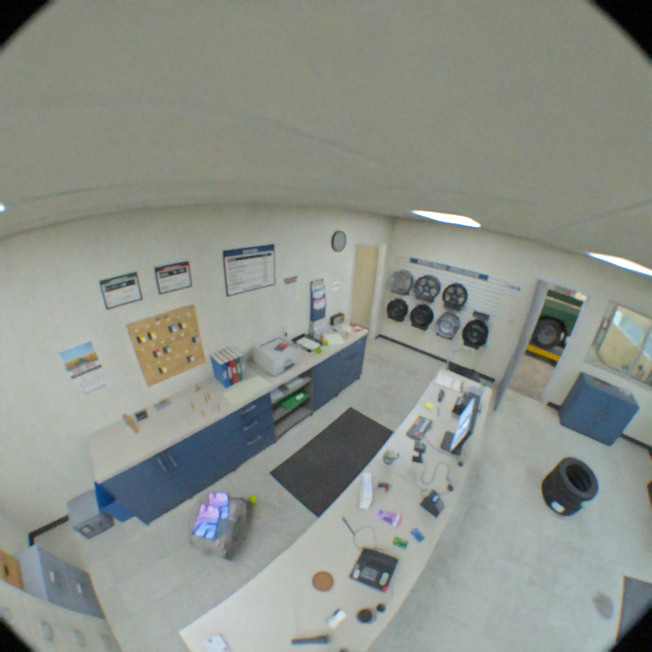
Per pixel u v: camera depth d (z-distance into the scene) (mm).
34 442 1063
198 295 1984
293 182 887
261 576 846
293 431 2899
